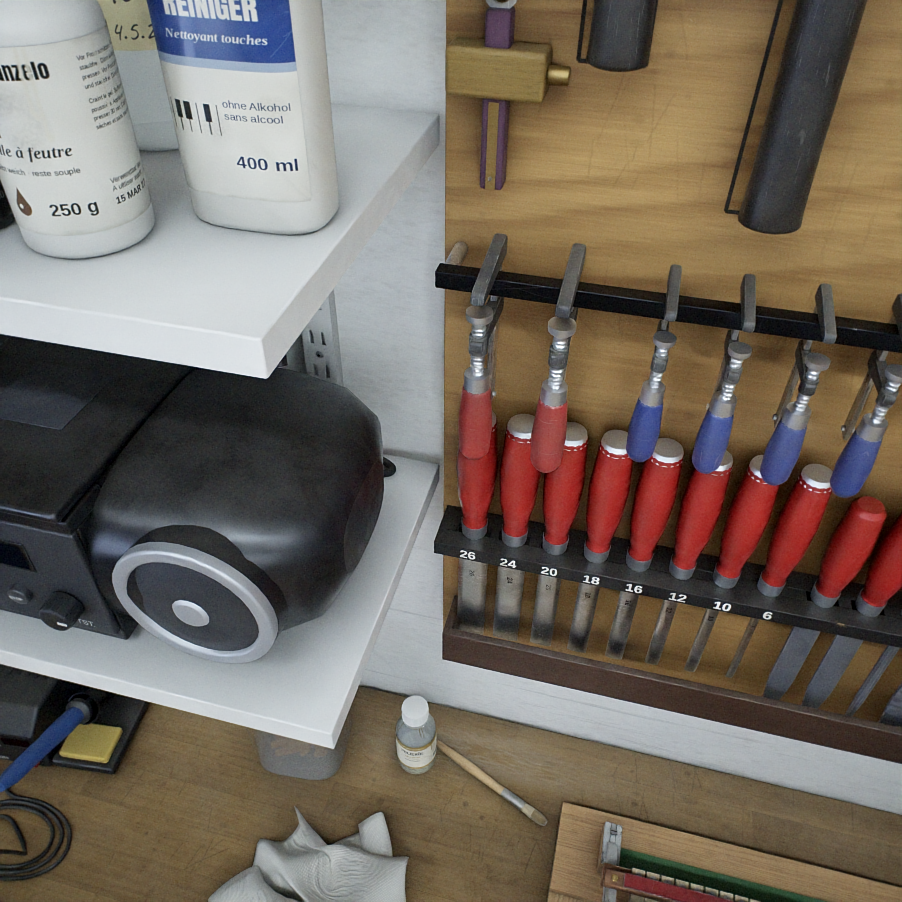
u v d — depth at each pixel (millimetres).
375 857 773
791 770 857
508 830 834
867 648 676
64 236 327
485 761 891
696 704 711
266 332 297
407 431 675
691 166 455
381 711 936
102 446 476
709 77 423
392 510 630
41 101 292
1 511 441
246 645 485
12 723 837
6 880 790
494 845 822
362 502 517
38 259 336
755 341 517
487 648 736
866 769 822
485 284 460
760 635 700
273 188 339
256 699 503
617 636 710
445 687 925
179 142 340
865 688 669
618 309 475
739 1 398
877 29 391
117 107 315
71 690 897
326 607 512
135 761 886
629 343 541
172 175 405
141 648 530
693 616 706
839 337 452
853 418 501
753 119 431
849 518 555
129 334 308
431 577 797
